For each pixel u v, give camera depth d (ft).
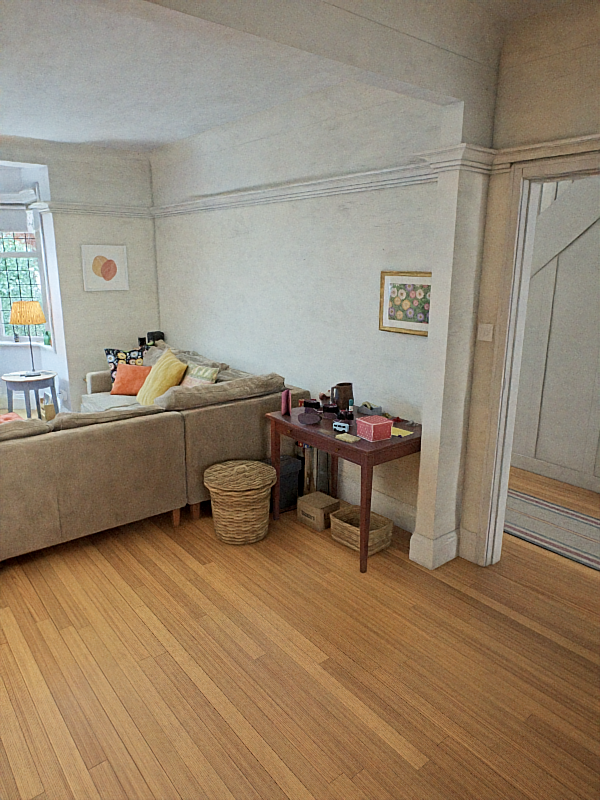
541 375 14.003
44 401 19.653
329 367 12.602
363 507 9.513
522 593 9.254
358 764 6.083
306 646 7.941
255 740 6.377
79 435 9.693
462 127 8.209
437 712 6.793
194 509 11.674
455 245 8.648
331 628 8.336
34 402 20.336
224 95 11.316
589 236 12.630
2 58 9.323
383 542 10.546
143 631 8.238
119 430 10.135
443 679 7.332
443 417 9.345
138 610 8.731
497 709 6.846
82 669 7.464
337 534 10.842
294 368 13.633
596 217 12.423
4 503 9.113
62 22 7.893
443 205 8.660
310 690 7.127
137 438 10.383
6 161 15.521
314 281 12.562
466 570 9.934
